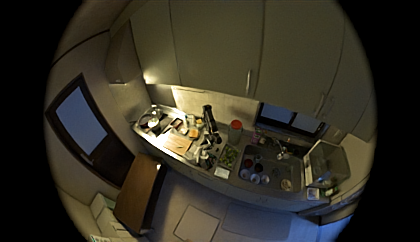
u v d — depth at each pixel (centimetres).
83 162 66.9
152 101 182.8
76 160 53.4
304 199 57.7
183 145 119.0
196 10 37.9
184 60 61.1
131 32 59.1
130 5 41.5
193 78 67.3
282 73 40.9
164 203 132.7
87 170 69.9
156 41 58.8
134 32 58.9
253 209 120.0
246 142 119.1
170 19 45.2
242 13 32.1
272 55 38.5
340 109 28.6
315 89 34.8
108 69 75.8
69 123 48.7
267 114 109.3
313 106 39.9
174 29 49.0
